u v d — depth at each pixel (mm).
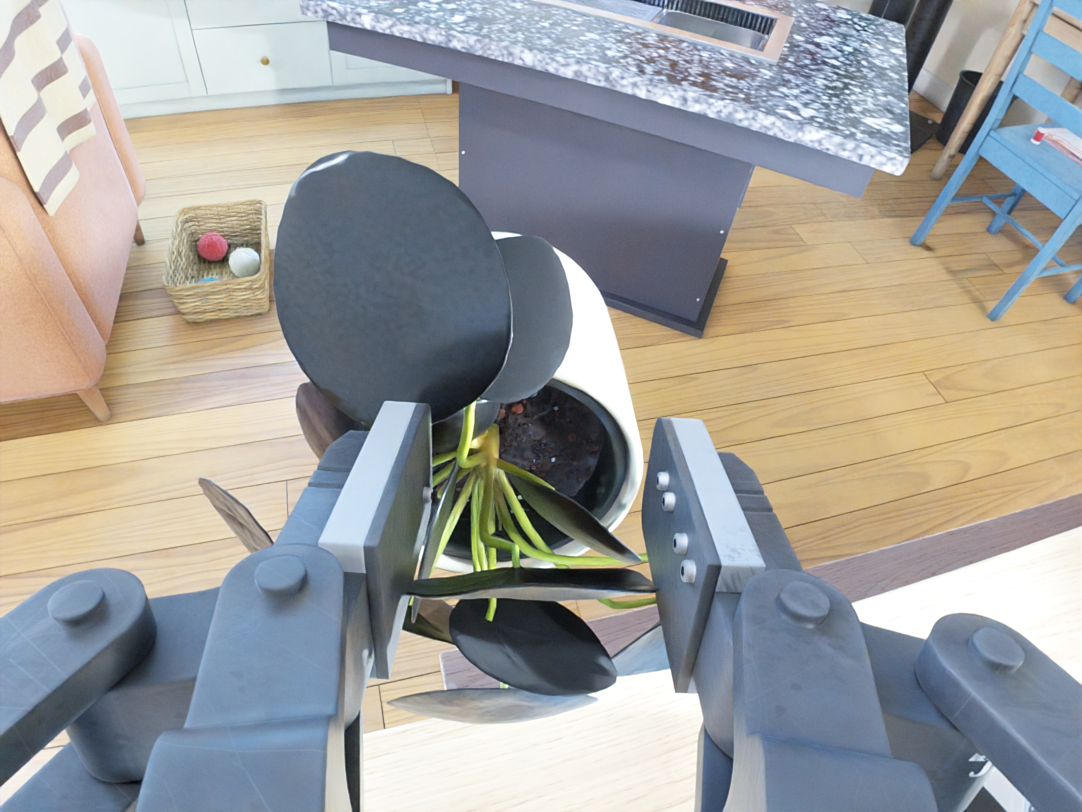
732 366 1672
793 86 1137
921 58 2519
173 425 1395
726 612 70
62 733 977
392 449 87
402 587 87
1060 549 495
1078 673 426
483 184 1683
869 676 56
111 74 2084
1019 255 2187
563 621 145
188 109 2284
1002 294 2017
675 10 1465
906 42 2508
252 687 51
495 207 1721
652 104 1150
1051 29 1891
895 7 2835
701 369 1655
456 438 132
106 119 1452
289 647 55
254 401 1459
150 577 1170
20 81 970
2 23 918
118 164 1493
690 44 1218
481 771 363
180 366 1505
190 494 1291
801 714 52
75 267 1197
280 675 53
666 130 1175
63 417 1378
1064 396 1730
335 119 2321
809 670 57
